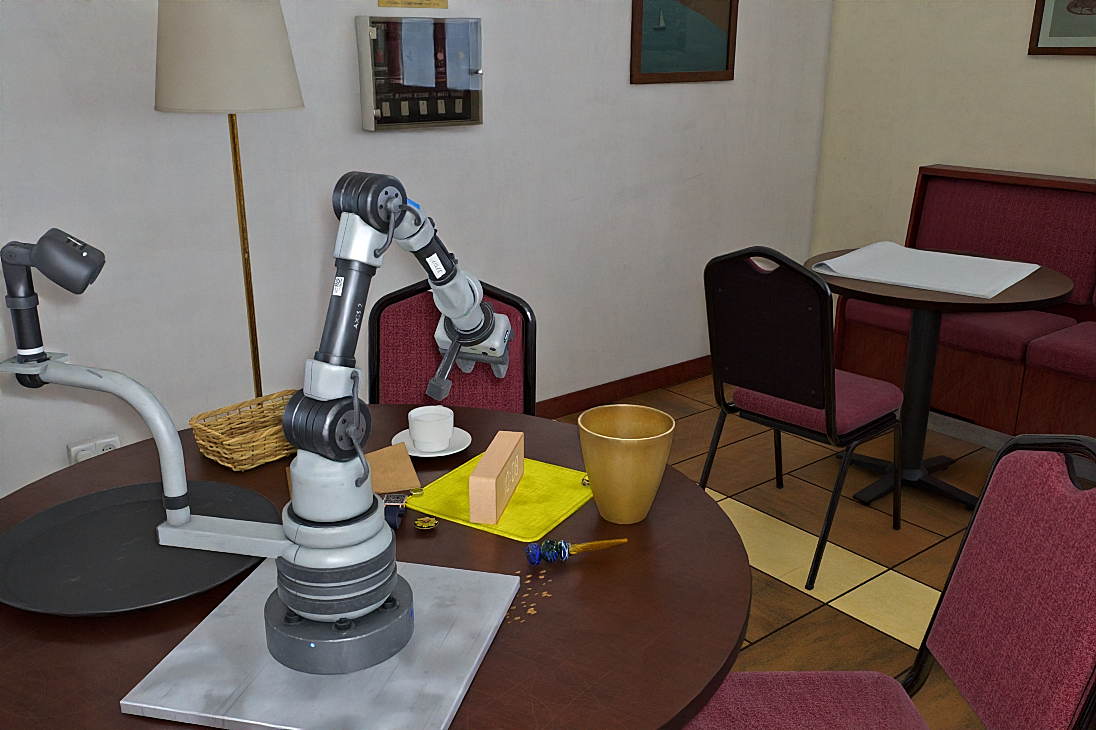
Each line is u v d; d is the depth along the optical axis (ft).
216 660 3.914
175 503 3.915
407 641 4.015
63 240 3.890
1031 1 12.750
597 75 12.405
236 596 4.355
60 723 3.657
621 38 12.502
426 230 3.950
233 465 5.680
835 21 14.917
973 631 5.027
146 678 3.808
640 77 12.762
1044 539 4.635
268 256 10.268
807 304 8.595
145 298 9.595
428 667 3.869
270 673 3.834
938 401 12.717
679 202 13.877
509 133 11.783
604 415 5.282
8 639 4.159
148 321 9.666
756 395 9.777
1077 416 11.419
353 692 3.723
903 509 10.838
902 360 12.998
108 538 4.952
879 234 15.030
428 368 7.695
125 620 4.286
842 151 15.244
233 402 10.422
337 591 3.787
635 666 3.977
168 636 4.172
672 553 4.841
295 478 3.772
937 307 9.474
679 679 3.899
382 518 3.917
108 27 8.830
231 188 9.855
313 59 10.060
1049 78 12.756
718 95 13.841
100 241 9.216
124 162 9.179
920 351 10.784
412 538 4.976
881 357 13.231
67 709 3.731
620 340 13.815
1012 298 9.569
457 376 7.693
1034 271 10.659
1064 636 4.384
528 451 6.019
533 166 12.125
